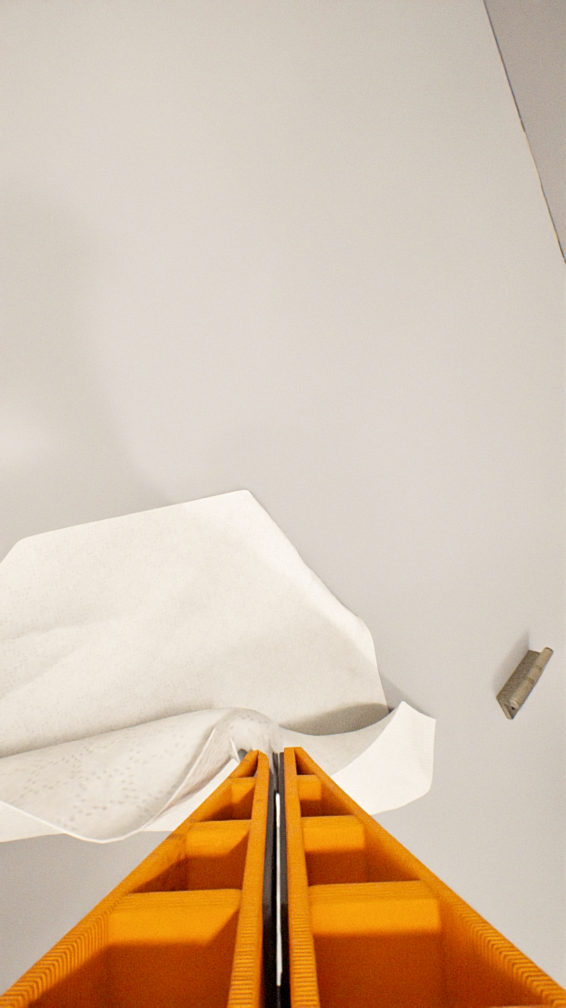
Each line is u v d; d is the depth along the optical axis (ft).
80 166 0.770
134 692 0.698
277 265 0.958
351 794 0.747
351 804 0.197
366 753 0.718
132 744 0.304
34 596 0.644
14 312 0.688
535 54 1.502
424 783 0.909
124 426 0.749
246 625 0.803
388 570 1.000
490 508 1.214
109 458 0.730
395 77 1.259
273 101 1.015
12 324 0.684
